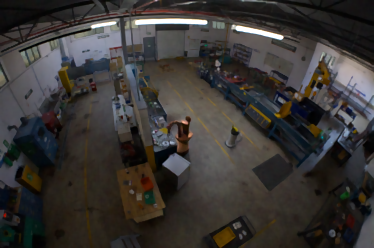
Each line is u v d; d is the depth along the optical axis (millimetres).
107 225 2739
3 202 1641
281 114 4526
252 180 3793
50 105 5040
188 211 3168
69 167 3809
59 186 3273
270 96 7792
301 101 5667
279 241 2408
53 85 5773
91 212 2912
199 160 4342
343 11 1053
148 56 11415
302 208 2952
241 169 4092
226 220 2975
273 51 8956
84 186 3421
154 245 2520
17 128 2640
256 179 3812
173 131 5262
